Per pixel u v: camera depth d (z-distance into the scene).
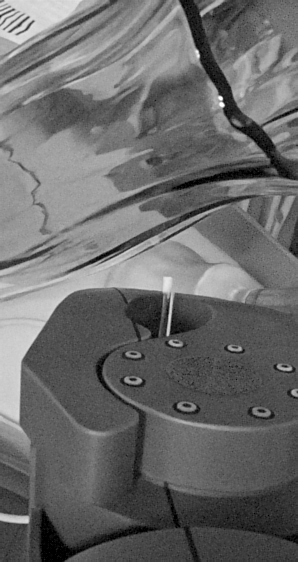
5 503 1.287
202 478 0.099
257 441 0.098
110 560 0.081
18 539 1.292
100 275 0.318
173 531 0.084
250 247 0.341
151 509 0.095
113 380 0.110
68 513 0.100
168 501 0.097
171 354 0.126
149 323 0.184
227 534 0.083
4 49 0.281
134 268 0.318
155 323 0.189
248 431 0.097
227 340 0.138
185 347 0.131
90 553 0.084
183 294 0.203
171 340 0.133
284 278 0.356
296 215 0.406
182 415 0.099
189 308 0.180
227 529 0.084
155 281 0.309
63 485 0.098
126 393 0.105
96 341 0.129
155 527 0.090
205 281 0.288
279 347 0.136
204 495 0.100
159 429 0.100
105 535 0.094
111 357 0.121
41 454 0.107
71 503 0.099
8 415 0.287
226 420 0.099
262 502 0.099
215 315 0.156
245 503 0.098
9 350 0.286
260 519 0.094
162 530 0.084
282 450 0.101
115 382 0.109
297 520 0.094
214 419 0.099
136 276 0.315
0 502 1.281
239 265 0.375
